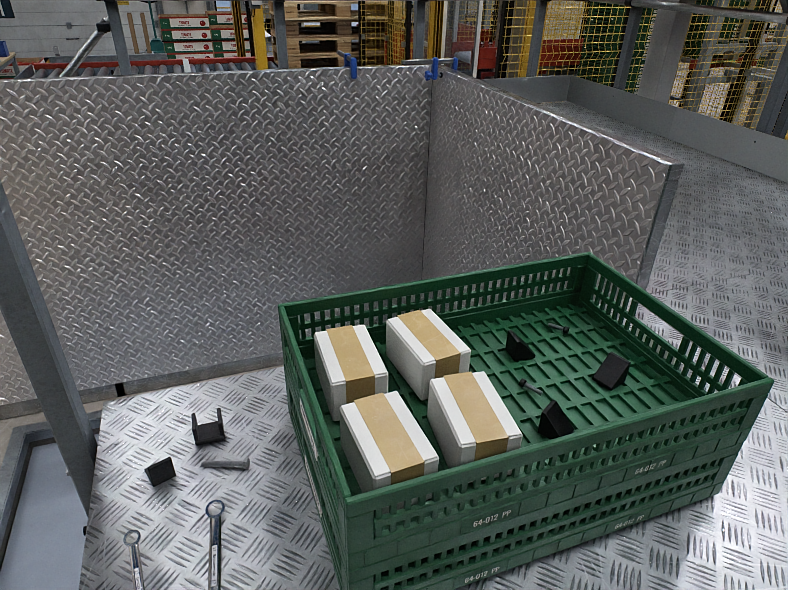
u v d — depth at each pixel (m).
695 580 0.745
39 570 1.895
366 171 2.378
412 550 0.644
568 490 0.697
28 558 1.932
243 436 0.950
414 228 2.605
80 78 1.861
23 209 2.001
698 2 5.201
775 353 1.186
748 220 1.802
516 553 0.734
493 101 1.846
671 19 2.662
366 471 0.656
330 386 0.773
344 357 0.816
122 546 0.770
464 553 0.688
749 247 1.629
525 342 0.968
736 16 2.167
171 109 2.001
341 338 0.856
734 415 0.750
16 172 1.935
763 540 0.799
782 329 1.265
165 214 2.181
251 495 0.847
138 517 0.810
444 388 0.762
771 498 0.862
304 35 5.376
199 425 0.953
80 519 2.068
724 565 0.764
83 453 0.926
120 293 2.280
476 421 0.708
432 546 0.653
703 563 0.766
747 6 5.181
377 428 0.694
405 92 2.262
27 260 0.772
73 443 0.910
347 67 2.152
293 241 2.427
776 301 1.370
